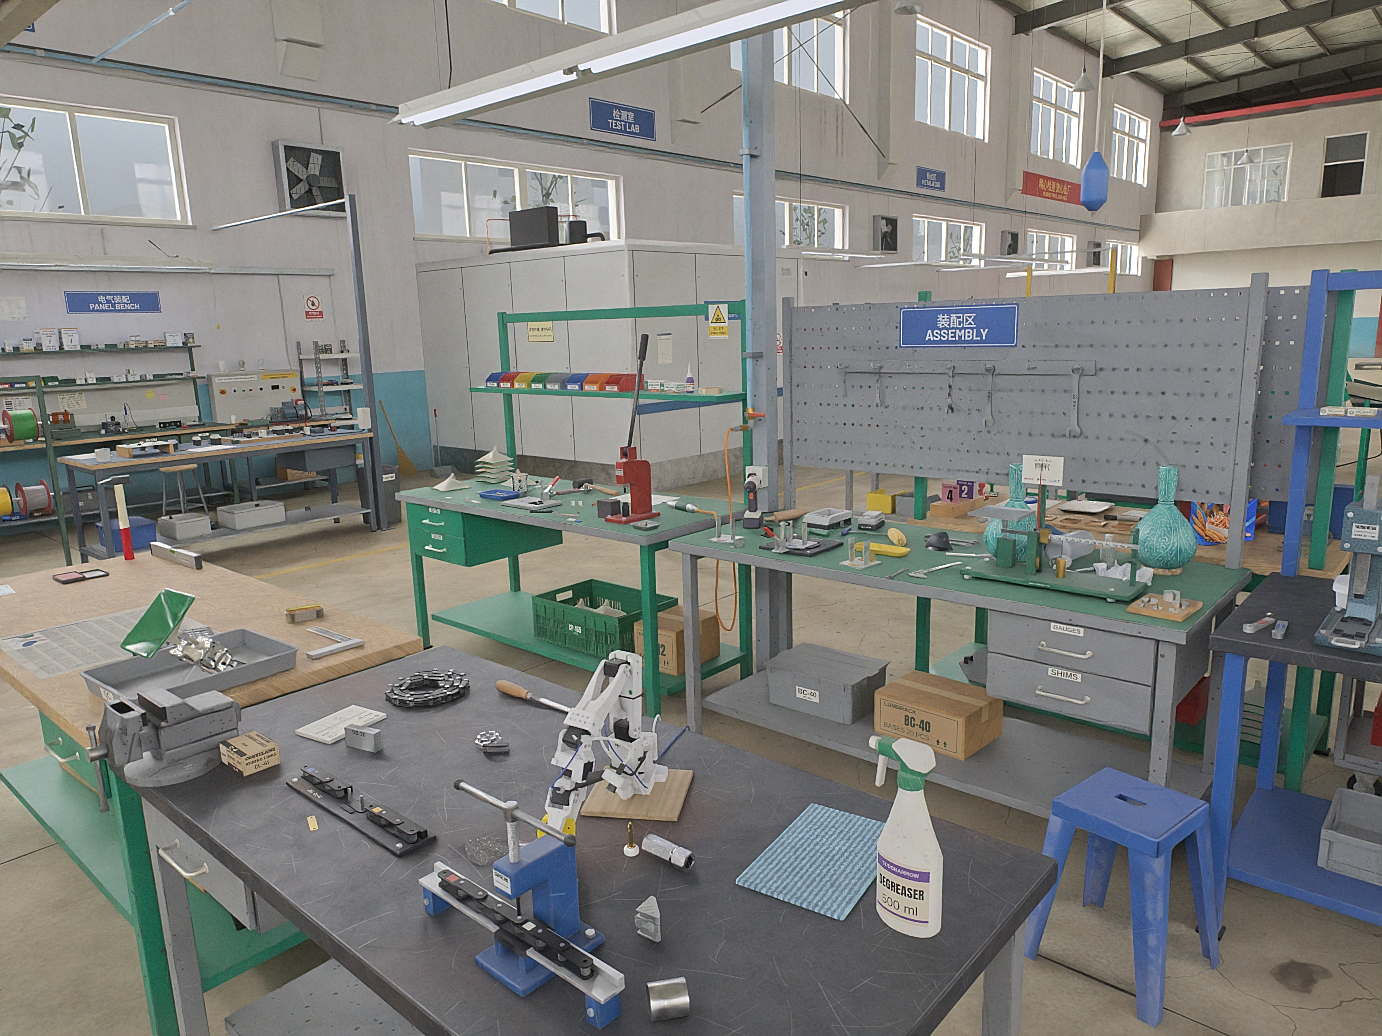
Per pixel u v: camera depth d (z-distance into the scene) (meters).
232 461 8.989
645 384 4.302
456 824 1.559
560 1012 1.124
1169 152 30.740
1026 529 2.958
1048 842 2.388
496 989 1.166
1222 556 3.080
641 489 3.970
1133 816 2.271
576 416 9.607
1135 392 3.040
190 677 2.272
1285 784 3.087
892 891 1.243
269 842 1.522
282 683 2.243
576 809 1.488
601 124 12.911
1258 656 2.282
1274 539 3.281
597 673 1.541
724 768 1.725
